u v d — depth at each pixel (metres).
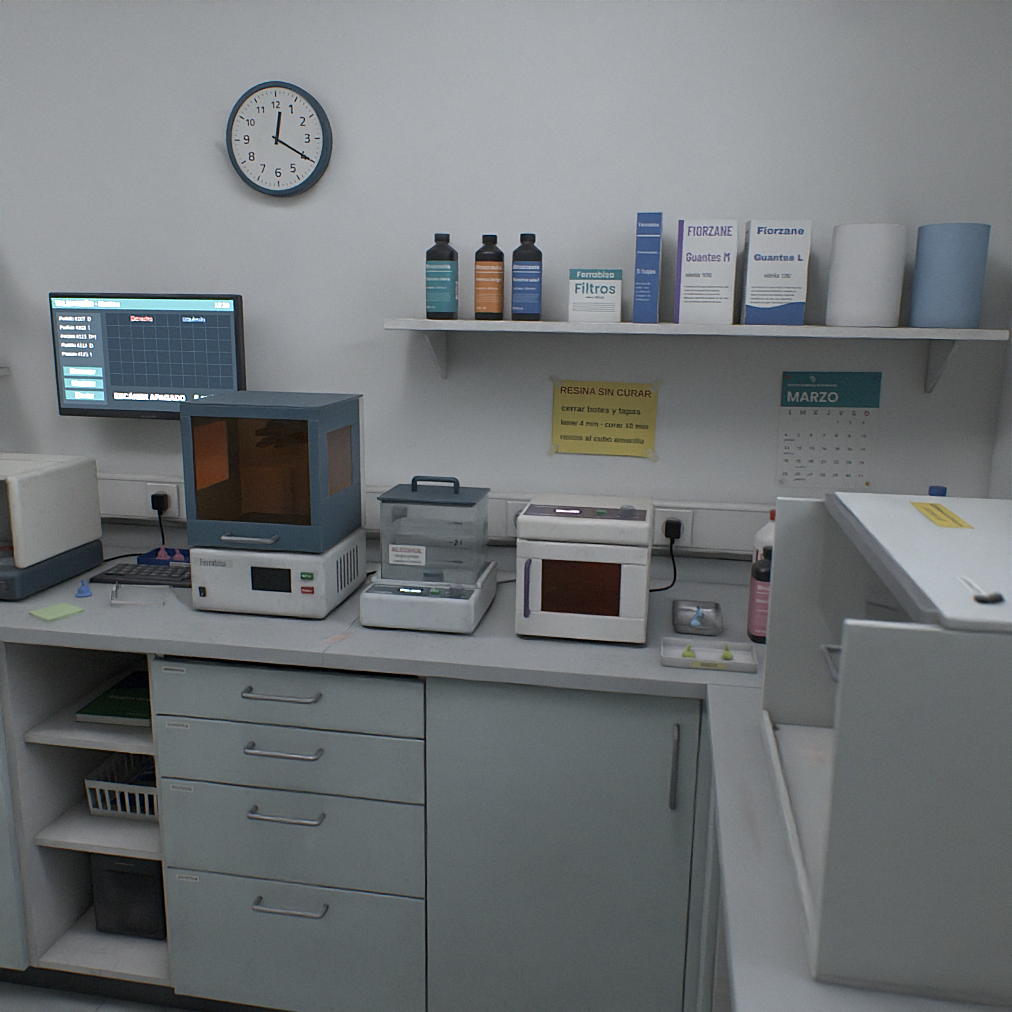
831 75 1.889
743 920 0.951
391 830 1.740
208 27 2.090
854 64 1.877
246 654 1.700
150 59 2.128
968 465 1.994
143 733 1.906
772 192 1.953
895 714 0.799
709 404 2.064
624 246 2.028
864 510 1.190
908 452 2.011
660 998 1.712
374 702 1.692
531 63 1.985
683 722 1.595
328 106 2.079
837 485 2.047
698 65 1.929
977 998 0.839
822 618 1.343
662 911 1.675
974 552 0.986
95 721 1.951
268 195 2.144
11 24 2.169
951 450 1.994
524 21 1.971
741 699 1.494
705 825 1.626
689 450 2.093
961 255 1.755
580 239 2.041
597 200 2.018
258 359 2.229
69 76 2.170
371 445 2.223
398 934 1.784
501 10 1.974
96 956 1.993
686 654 1.653
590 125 1.990
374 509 2.202
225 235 2.181
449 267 1.964
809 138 1.920
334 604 1.877
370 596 1.776
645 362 2.070
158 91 2.140
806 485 2.059
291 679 1.712
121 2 2.113
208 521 1.826
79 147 2.201
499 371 2.132
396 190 2.090
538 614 1.728
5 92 2.205
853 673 0.798
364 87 2.057
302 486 2.001
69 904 2.079
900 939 0.840
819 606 1.320
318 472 1.764
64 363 2.217
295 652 1.681
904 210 1.916
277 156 2.090
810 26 1.877
